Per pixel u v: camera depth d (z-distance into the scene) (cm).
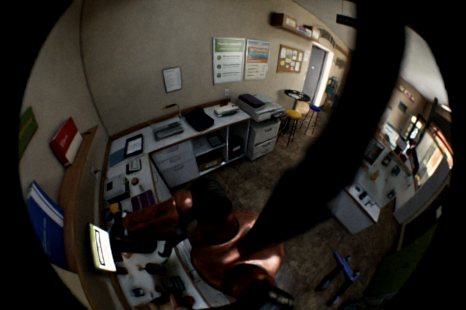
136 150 130.3
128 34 80.3
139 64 113.3
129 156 122.0
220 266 33.3
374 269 63.9
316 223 6.9
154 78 136.3
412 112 176.5
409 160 146.1
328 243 131.7
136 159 118.1
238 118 186.5
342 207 142.7
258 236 14.2
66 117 44.4
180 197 33.5
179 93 169.9
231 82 204.3
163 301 31.2
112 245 38.1
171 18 96.8
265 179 220.3
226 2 110.5
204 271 31.7
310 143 6.8
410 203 82.1
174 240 51.1
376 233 115.7
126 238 25.5
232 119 183.8
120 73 104.0
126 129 149.3
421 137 98.5
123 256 51.4
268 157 258.2
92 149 85.8
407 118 211.4
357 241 119.8
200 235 42.1
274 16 150.1
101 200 74.6
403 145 92.8
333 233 141.8
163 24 97.3
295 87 306.6
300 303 71.5
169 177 170.3
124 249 44.6
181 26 110.9
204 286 63.5
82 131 70.5
